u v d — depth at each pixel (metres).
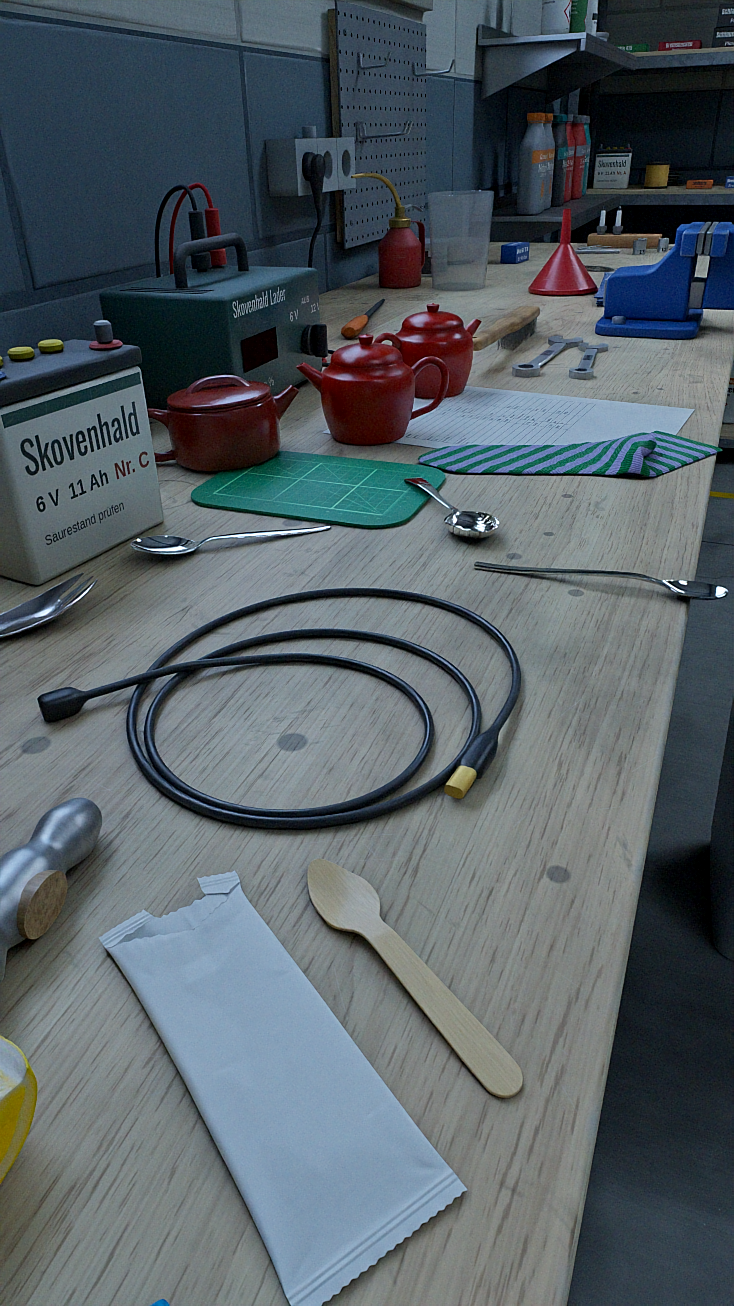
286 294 0.867
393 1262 0.210
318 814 0.345
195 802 0.352
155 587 0.533
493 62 2.111
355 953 0.290
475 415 0.836
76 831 0.318
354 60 1.444
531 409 0.849
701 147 3.206
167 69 1.049
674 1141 1.119
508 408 0.854
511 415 0.833
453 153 2.053
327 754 0.384
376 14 1.491
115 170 0.994
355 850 0.332
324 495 0.654
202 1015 0.265
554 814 0.346
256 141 1.257
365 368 0.732
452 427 0.804
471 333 0.909
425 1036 0.263
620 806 0.349
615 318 1.136
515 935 0.295
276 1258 0.209
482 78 2.136
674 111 3.184
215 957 0.284
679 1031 1.255
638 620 0.481
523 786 0.362
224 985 0.274
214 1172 0.230
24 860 0.297
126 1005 0.275
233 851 0.333
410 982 0.274
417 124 1.747
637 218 3.396
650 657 0.447
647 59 2.803
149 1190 0.226
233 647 0.460
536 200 2.209
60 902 0.303
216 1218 0.220
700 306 1.138
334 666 0.448
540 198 2.227
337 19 1.368
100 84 0.950
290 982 0.273
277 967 0.278
